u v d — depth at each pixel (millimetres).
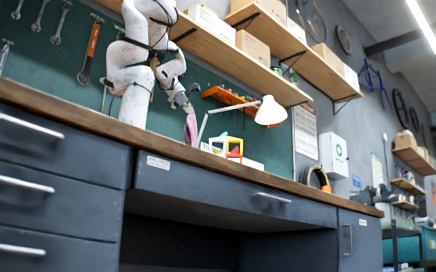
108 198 833
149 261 1575
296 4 3376
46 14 1503
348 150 3665
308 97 2723
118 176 869
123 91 1249
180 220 1520
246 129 2412
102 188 828
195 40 2080
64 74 1520
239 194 1187
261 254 1916
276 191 1345
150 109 1850
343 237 1671
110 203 834
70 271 715
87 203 789
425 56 5266
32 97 726
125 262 1484
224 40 2098
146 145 933
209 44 2115
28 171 702
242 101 2244
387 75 5613
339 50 4159
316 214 1528
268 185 1301
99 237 790
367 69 4540
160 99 1916
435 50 4645
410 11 4791
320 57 2933
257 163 2417
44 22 1488
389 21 5053
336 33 3988
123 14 1253
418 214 5338
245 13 2435
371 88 4494
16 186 675
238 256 2011
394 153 4885
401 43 4622
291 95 2693
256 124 2510
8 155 676
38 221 692
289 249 1808
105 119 857
